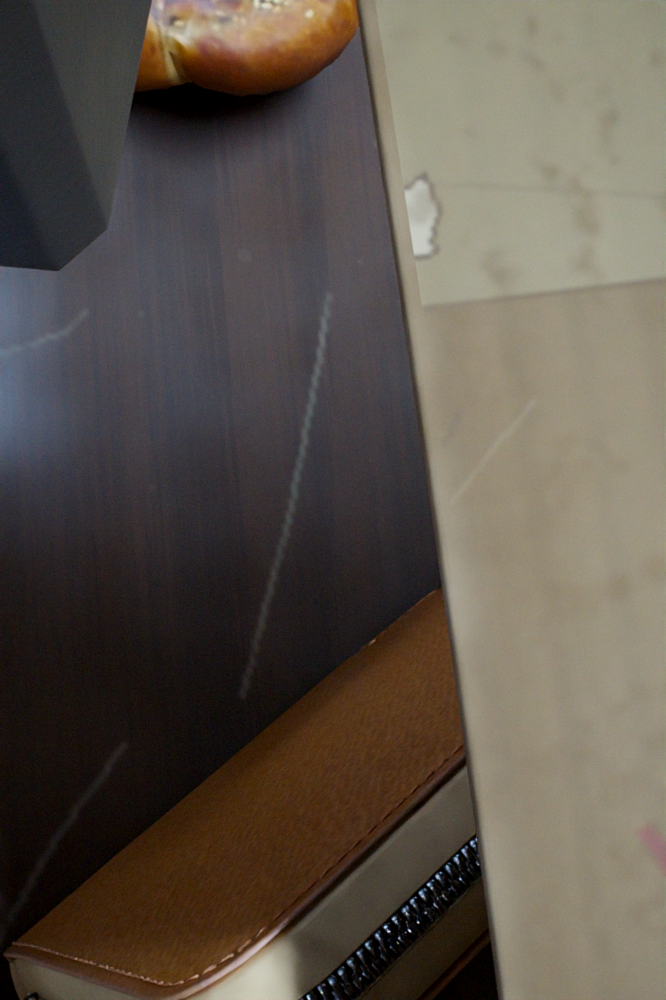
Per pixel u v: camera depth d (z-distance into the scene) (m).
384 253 0.334
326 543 0.312
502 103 0.164
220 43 0.292
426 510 0.324
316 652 0.305
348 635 0.309
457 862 0.191
